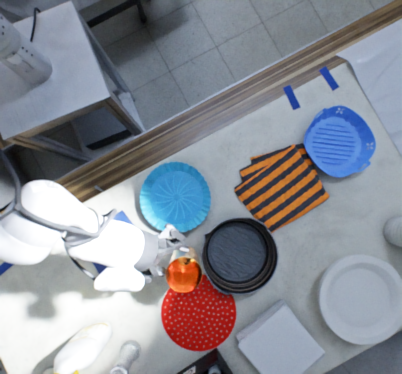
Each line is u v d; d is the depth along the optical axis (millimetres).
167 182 795
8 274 785
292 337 723
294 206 773
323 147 794
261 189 778
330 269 715
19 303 782
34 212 306
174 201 792
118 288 433
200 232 791
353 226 791
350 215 793
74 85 814
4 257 308
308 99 808
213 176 798
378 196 795
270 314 745
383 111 804
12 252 307
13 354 775
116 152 1104
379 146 802
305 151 781
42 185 320
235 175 798
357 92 809
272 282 784
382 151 801
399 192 796
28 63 721
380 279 727
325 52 1122
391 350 909
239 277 782
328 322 707
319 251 788
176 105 1559
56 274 785
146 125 1554
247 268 785
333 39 1125
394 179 797
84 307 781
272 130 804
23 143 879
